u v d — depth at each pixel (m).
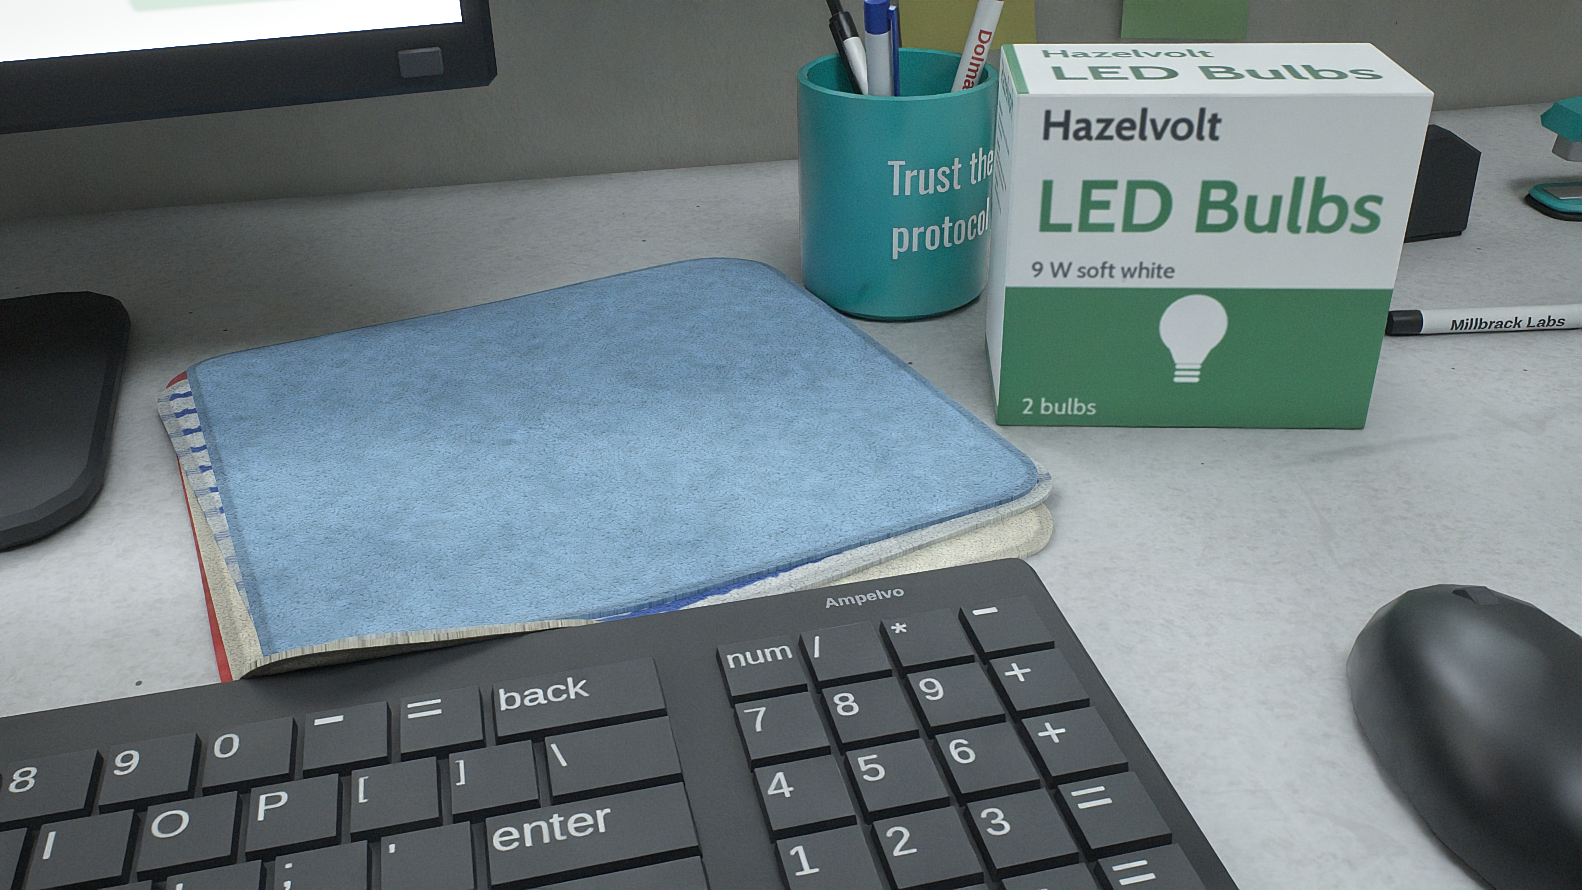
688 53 0.744
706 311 0.574
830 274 0.578
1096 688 0.345
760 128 0.772
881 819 0.308
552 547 0.422
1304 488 0.460
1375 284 0.466
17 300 0.584
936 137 0.540
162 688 0.378
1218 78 0.453
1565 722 0.306
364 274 0.635
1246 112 0.440
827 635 0.355
